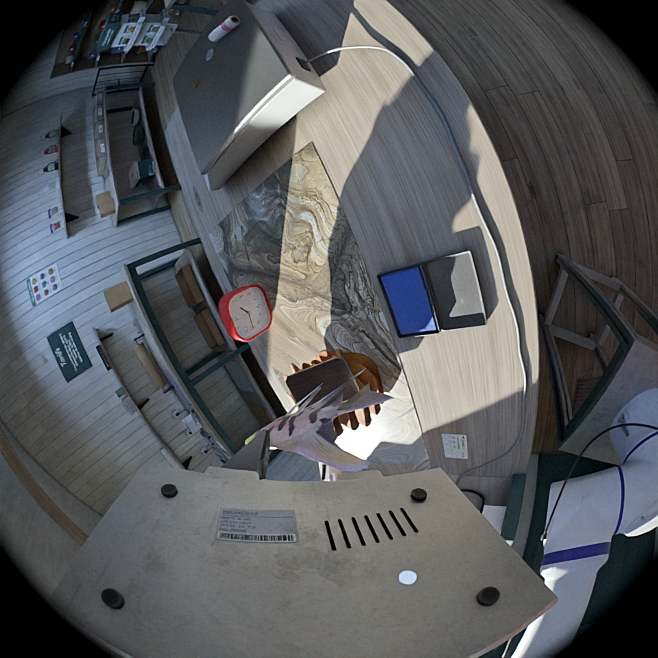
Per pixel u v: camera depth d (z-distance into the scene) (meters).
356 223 0.361
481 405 0.374
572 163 0.552
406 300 0.360
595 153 0.442
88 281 1.669
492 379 0.343
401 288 0.356
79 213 1.519
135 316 1.991
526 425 0.332
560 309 0.875
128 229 2.020
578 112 0.386
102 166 1.469
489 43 0.424
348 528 0.058
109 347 1.818
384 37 0.176
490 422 0.376
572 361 0.909
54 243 1.313
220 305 0.492
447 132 0.223
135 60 1.130
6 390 0.756
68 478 1.106
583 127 0.414
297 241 0.438
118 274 1.943
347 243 0.385
